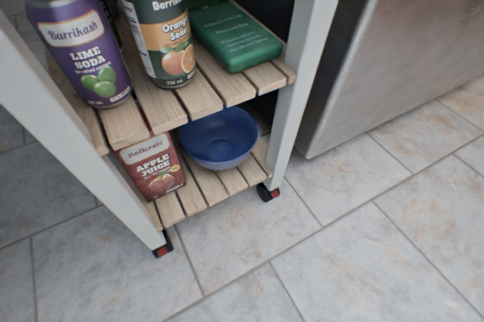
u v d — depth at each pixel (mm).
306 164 757
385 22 377
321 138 582
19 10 1374
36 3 208
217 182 543
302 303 547
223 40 349
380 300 547
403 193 695
